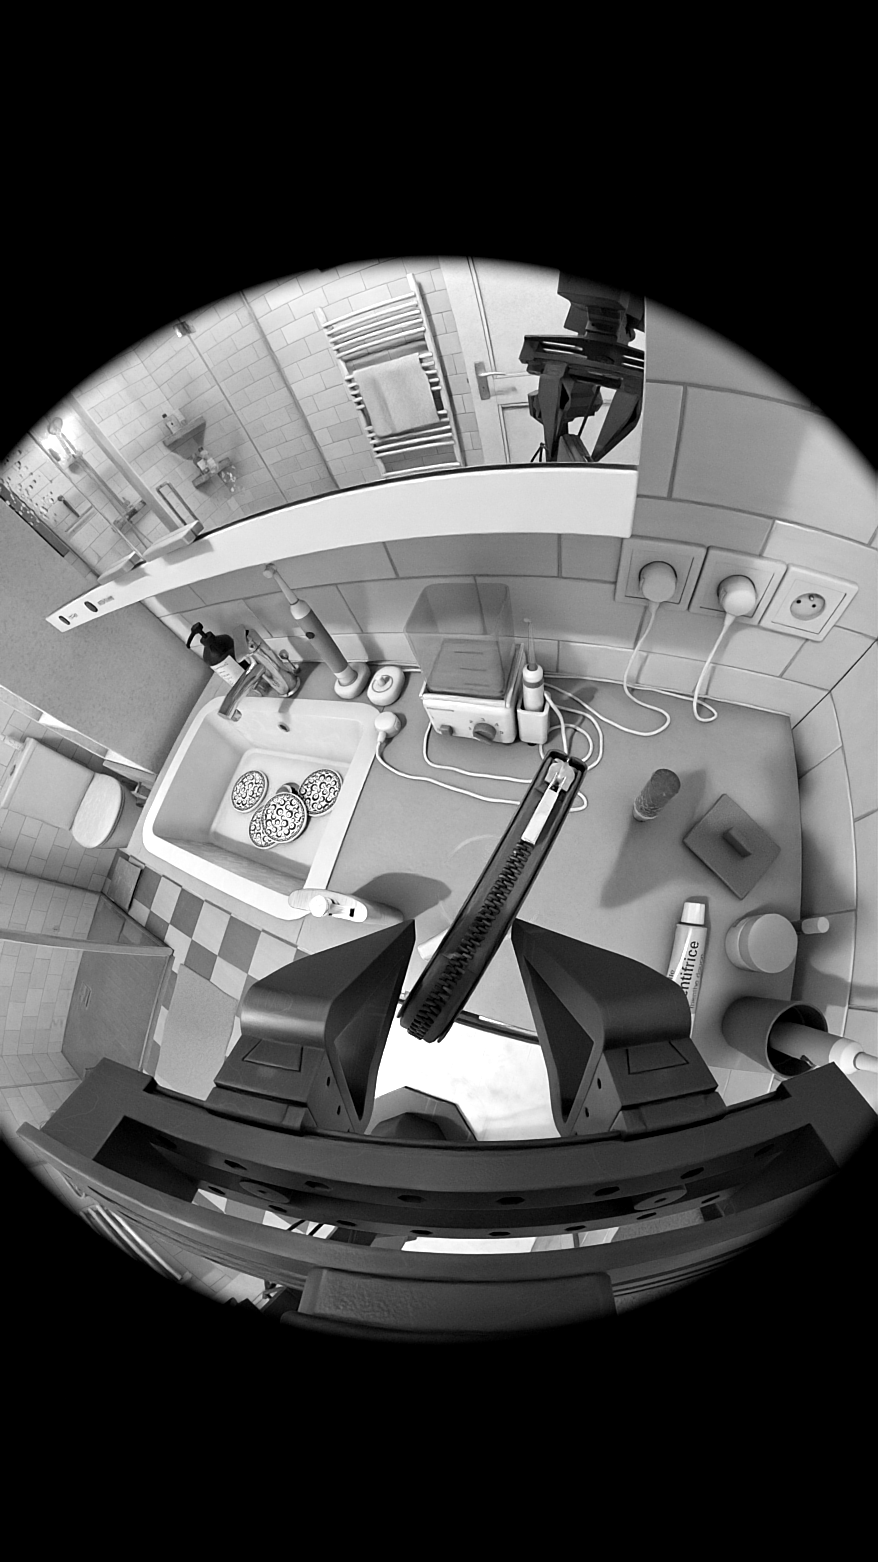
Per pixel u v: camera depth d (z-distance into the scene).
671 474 0.212
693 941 0.314
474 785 0.477
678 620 0.349
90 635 0.496
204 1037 1.283
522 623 0.442
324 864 0.484
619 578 0.323
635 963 0.076
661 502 0.238
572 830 0.423
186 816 0.676
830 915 0.279
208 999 1.347
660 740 0.434
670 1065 0.050
